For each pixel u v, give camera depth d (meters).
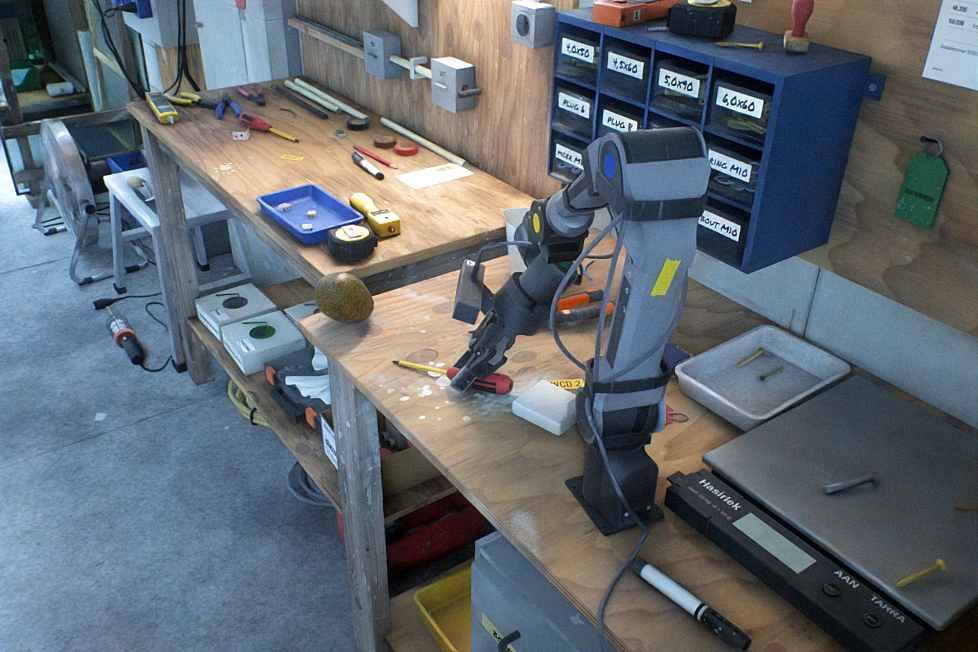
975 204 1.043
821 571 0.876
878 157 1.128
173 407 2.584
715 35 1.159
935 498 0.956
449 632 1.630
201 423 2.520
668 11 1.179
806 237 1.188
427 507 2.213
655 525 0.974
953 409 1.165
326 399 2.100
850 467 0.998
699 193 0.776
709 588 0.898
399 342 1.294
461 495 2.174
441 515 2.153
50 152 3.316
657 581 0.887
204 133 2.075
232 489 2.283
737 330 1.334
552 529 0.967
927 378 1.183
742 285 1.407
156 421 2.525
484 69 1.783
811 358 1.233
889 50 1.074
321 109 2.243
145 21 3.153
